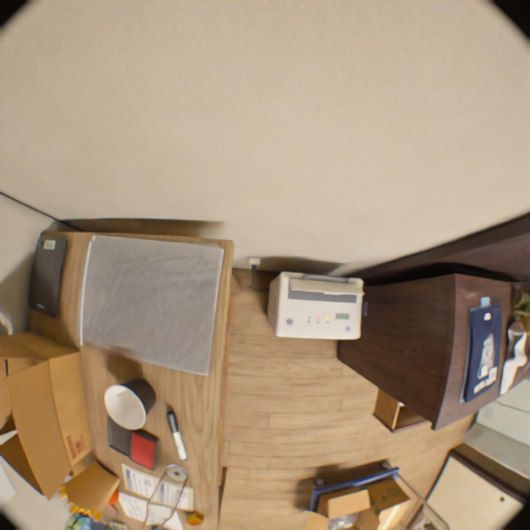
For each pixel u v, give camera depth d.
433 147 0.146
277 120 0.166
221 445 0.867
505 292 0.390
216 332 0.367
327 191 0.289
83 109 0.122
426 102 0.100
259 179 0.279
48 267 0.354
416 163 0.179
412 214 0.302
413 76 0.083
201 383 0.350
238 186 0.303
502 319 0.375
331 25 0.066
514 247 0.240
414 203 0.266
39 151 0.157
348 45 0.078
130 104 0.134
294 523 0.884
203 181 0.291
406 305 0.606
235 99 0.143
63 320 0.353
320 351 1.151
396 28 0.052
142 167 0.247
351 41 0.074
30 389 0.173
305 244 0.589
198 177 0.280
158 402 0.338
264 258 0.853
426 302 0.506
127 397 0.327
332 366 1.137
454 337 0.365
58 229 0.462
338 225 0.416
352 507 0.636
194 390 0.347
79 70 0.077
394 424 0.533
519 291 0.357
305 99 0.136
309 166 0.235
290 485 0.976
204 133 0.188
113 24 0.051
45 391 0.211
